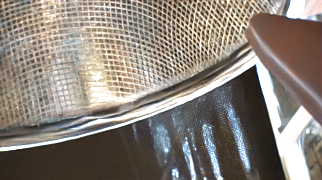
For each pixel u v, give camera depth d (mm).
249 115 872
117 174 854
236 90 872
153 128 862
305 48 72
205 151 865
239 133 870
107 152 855
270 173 870
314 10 765
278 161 872
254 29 92
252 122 872
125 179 854
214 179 864
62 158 849
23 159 844
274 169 871
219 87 871
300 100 66
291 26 81
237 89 872
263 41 85
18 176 841
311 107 63
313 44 71
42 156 846
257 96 874
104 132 856
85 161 851
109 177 852
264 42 85
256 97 874
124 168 855
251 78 875
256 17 95
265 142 872
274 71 77
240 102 872
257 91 874
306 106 64
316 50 70
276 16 89
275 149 873
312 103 64
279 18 87
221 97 870
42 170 845
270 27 87
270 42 83
